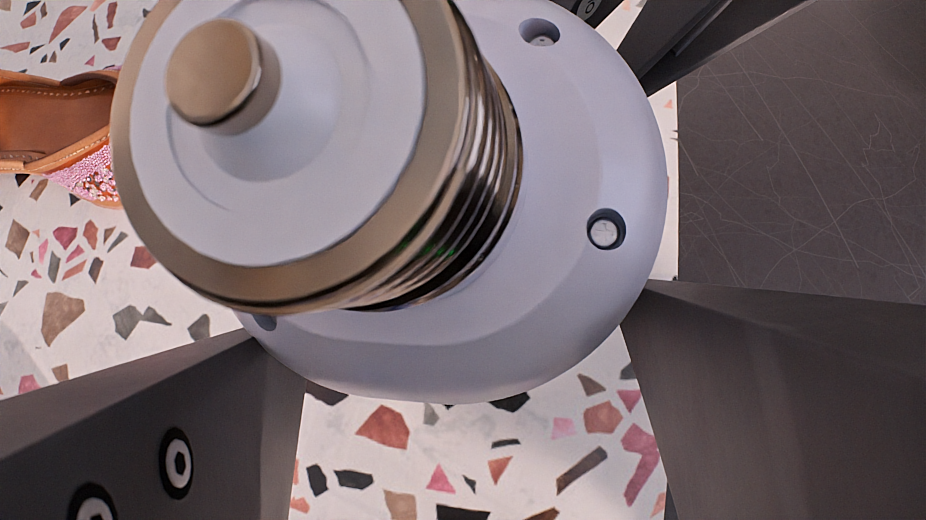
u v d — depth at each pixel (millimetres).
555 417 254
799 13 315
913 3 317
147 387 60
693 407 81
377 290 52
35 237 295
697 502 81
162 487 60
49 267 289
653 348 100
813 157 286
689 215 280
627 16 316
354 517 245
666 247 274
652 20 112
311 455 254
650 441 248
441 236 50
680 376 86
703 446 78
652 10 112
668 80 128
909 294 261
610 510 241
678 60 128
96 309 280
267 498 90
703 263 272
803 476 50
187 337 273
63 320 279
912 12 315
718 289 89
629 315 114
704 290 90
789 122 293
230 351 84
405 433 255
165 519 59
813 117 293
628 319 115
